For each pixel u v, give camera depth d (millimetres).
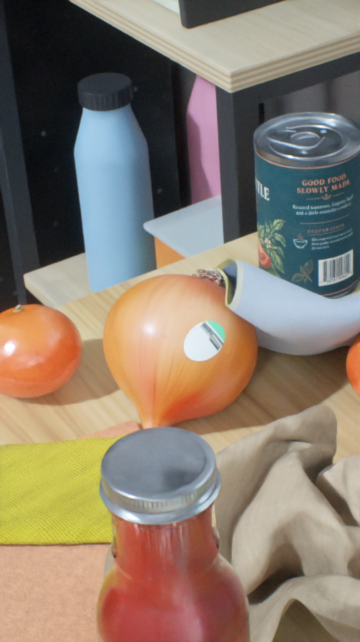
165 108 1605
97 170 1270
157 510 442
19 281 1422
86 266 1412
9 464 730
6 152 1334
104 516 690
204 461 454
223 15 975
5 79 1297
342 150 819
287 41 935
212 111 1312
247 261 911
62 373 772
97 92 1241
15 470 725
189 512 446
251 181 957
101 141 1260
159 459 456
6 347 765
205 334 717
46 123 1529
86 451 732
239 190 955
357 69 966
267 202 834
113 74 1273
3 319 777
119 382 746
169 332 716
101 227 1305
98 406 788
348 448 741
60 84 1516
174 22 979
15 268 1419
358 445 742
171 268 910
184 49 940
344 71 961
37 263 1412
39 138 1533
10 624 644
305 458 651
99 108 1245
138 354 723
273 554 624
